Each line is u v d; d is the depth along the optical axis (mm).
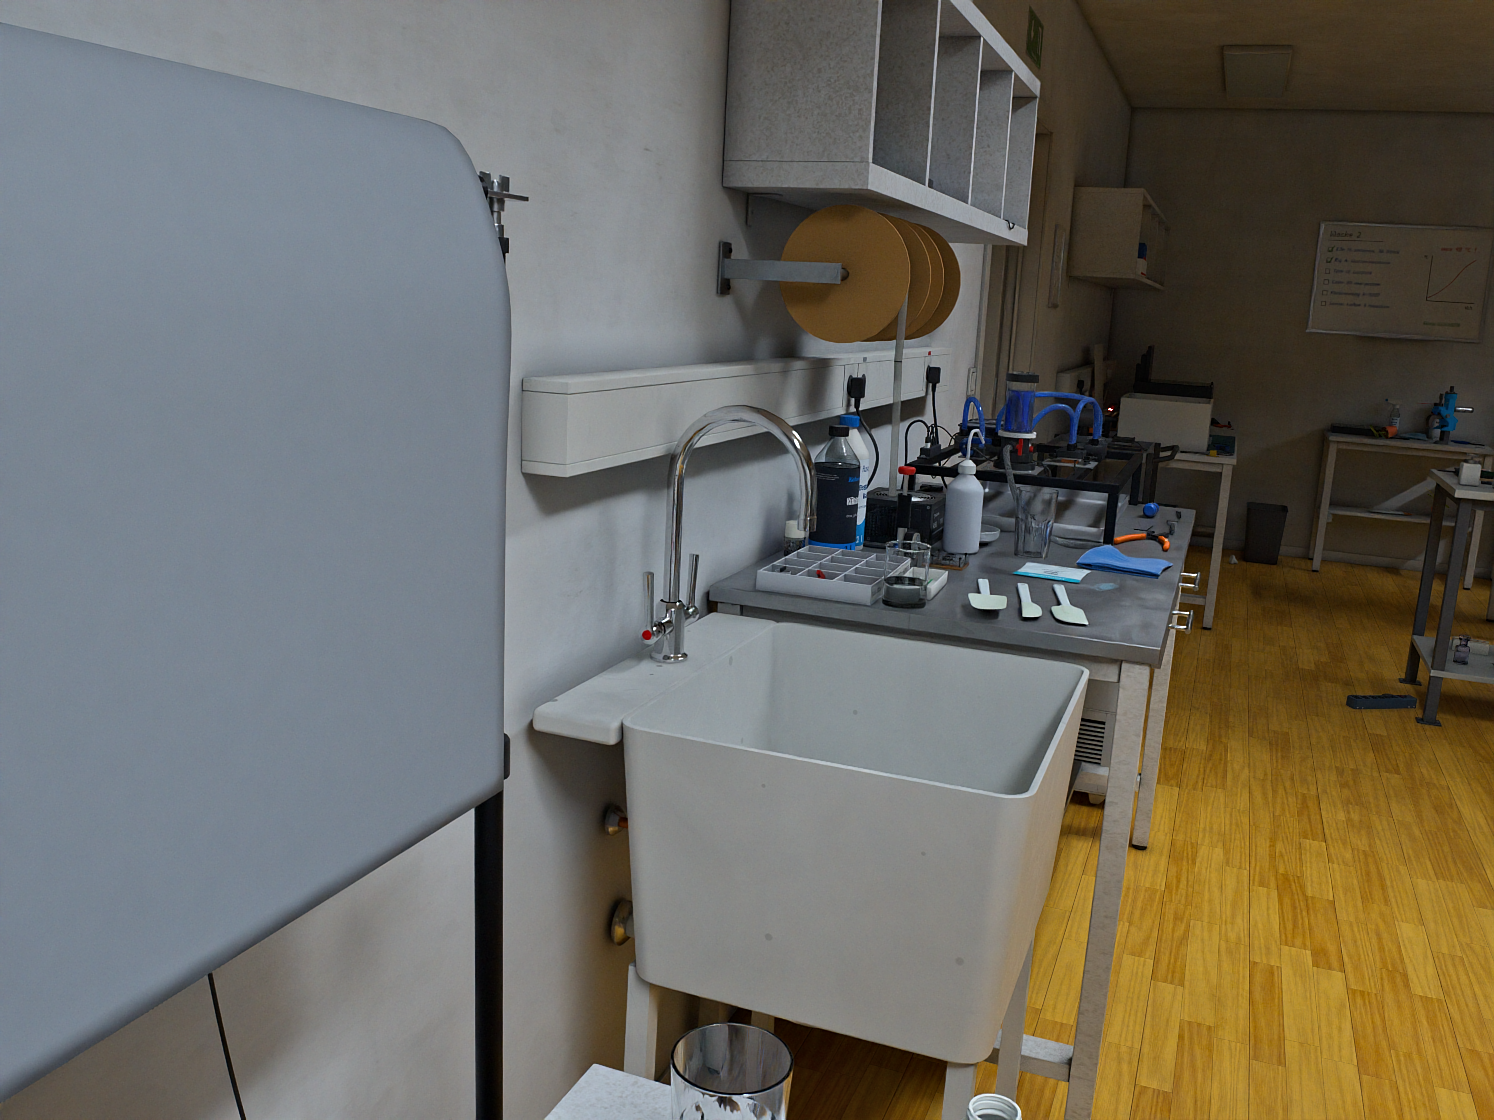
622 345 1648
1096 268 5473
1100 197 5414
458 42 1235
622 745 1799
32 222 525
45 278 529
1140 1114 2142
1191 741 4086
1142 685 1788
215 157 634
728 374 1839
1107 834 1845
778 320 2185
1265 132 7115
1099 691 3424
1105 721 3433
